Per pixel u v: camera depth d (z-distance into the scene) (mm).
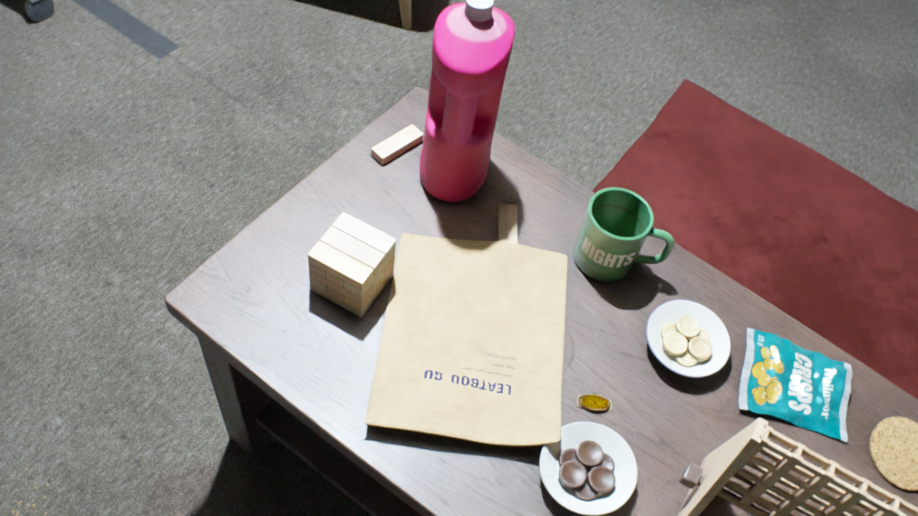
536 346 995
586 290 1056
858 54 2148
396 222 1089
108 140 1696
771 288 1631
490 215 1112
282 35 1939
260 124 1763
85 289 1480
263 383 938
